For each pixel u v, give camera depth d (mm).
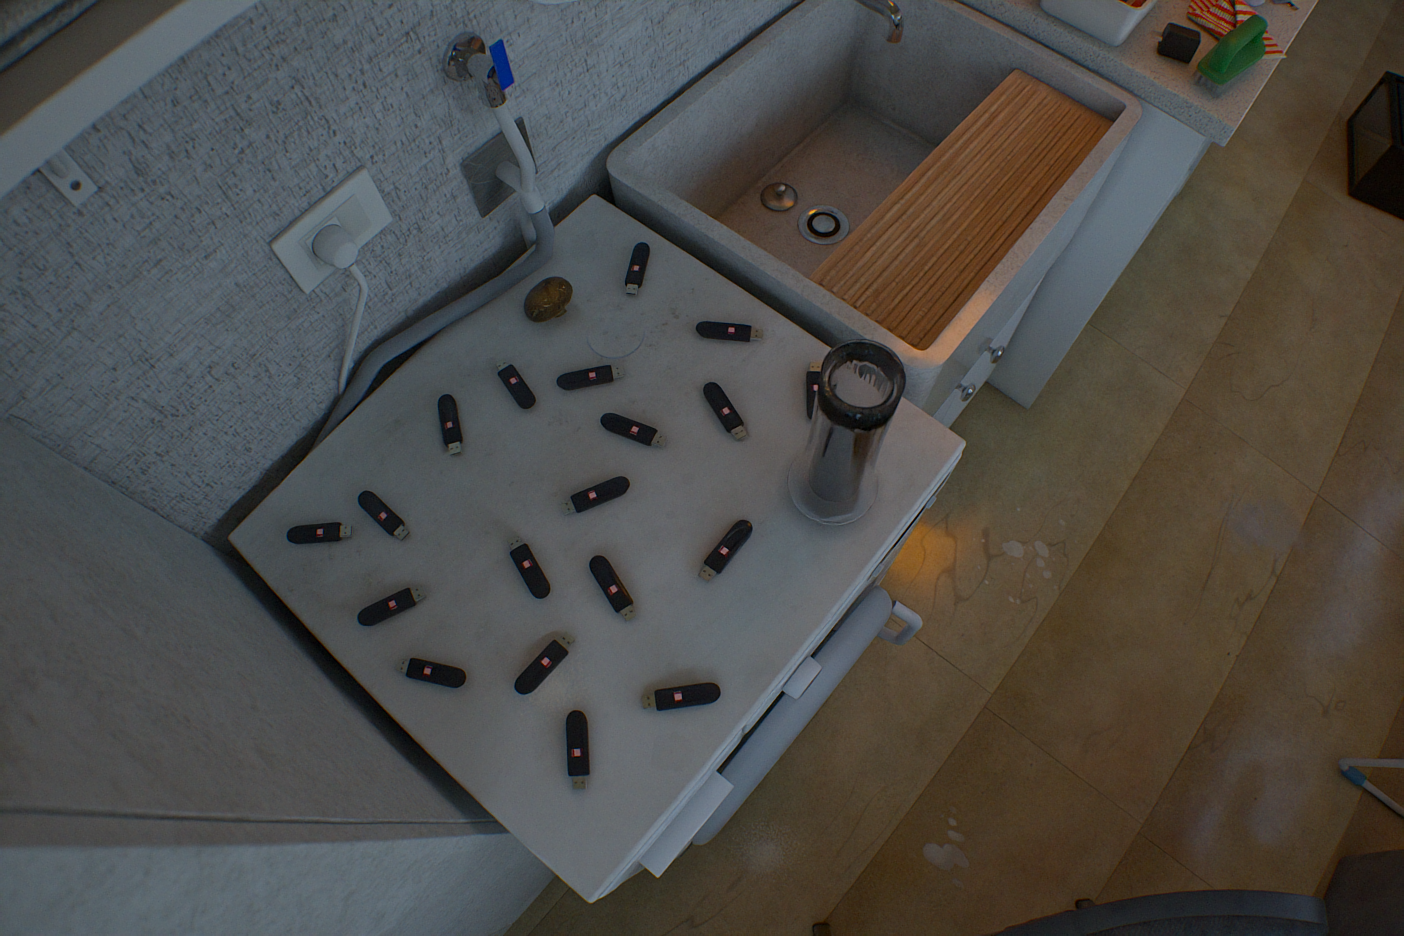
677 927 1436
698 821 810
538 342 933
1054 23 1091
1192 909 728
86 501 591
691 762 755
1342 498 1762
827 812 1518
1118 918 727
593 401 903
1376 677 1594
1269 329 1946
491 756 756
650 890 1462
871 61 1323
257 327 752
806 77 1249
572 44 860
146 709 391
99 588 472
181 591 623
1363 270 2031
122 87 310
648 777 750
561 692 780
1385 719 1557
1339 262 2039
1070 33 1083
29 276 525
